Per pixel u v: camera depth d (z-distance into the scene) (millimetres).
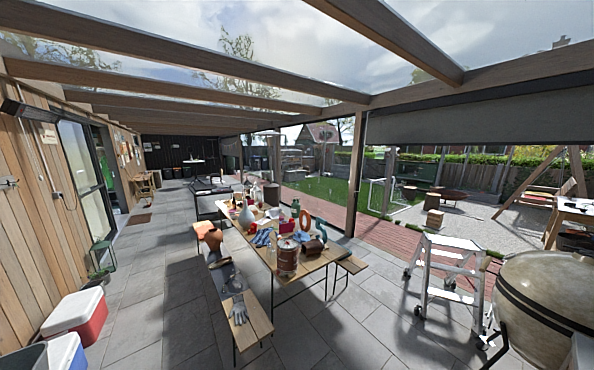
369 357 1402
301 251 1547
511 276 1034
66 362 1131
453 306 1844
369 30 905
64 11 957
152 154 8752
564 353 850
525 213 4357
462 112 1816
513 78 1497
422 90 2026
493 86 1595
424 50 1226
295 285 2130
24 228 1421
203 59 1344
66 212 1981
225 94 2376
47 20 930
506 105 1578
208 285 2135
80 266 2071
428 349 1455
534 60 1403
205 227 2588
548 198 4074
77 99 2305
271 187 4132
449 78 1562
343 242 3079
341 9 770
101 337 1556
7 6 860
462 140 1845
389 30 976
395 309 1812
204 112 3144
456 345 1483
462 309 1810
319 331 1600
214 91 2296
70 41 989
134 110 3351
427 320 1697
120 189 4252
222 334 1577
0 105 1392
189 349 1461
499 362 1366
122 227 3681
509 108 1567
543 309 892
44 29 931
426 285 1687
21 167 1490
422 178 6317
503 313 1060
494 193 5320
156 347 1477
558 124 1382
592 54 1214
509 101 1566
